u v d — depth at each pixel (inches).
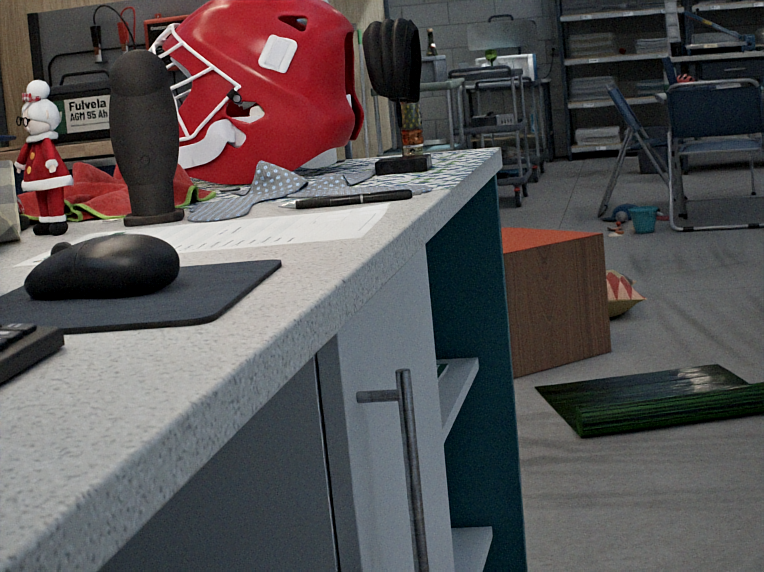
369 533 44.61
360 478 43.85
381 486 47.04
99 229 56.06
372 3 356.46
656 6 502.34
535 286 184.37
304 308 32.86
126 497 20.77
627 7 504.24
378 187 60.39
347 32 71.64
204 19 70.35
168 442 22.79
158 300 35.09
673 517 123.77
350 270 38.18
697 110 303.96
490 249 81.03
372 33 66.67
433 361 59.85
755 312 209.79
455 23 536.00
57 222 55.48
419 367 56.21
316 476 42.91
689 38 498.29
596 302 191.01
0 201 58.16
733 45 420.45
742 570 109.25
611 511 127.36
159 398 24.88
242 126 69.31
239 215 55.14
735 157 469.95
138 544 44.33
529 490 136.19
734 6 493.64
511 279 181.89
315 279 37.12
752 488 129.05
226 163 69.91
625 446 147.53
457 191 60.44
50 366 28.72
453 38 537.05
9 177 59.05
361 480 43.98
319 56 69.91
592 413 151.40
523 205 382.94
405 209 52.11
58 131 182.82
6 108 204.75
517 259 182.26
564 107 510.15
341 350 42.44
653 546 117.14
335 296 35.73
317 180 66.32
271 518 43.39
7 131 205.26
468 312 81.85
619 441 149.64
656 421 152.00
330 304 35.11
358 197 55.59
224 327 31.34
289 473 43.04
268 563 43.67
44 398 25.71
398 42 66.10
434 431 58.89
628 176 436.69
